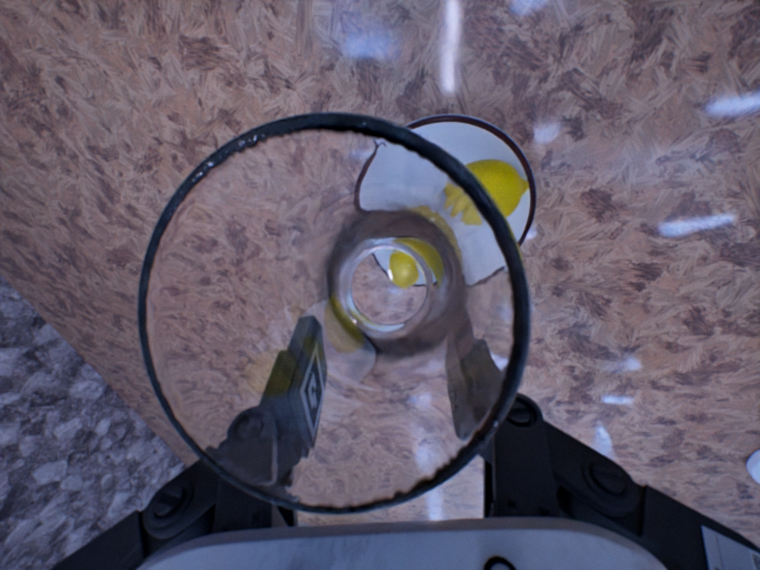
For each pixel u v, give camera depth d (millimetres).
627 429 404
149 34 264
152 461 775
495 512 61
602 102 223
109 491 681
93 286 487
